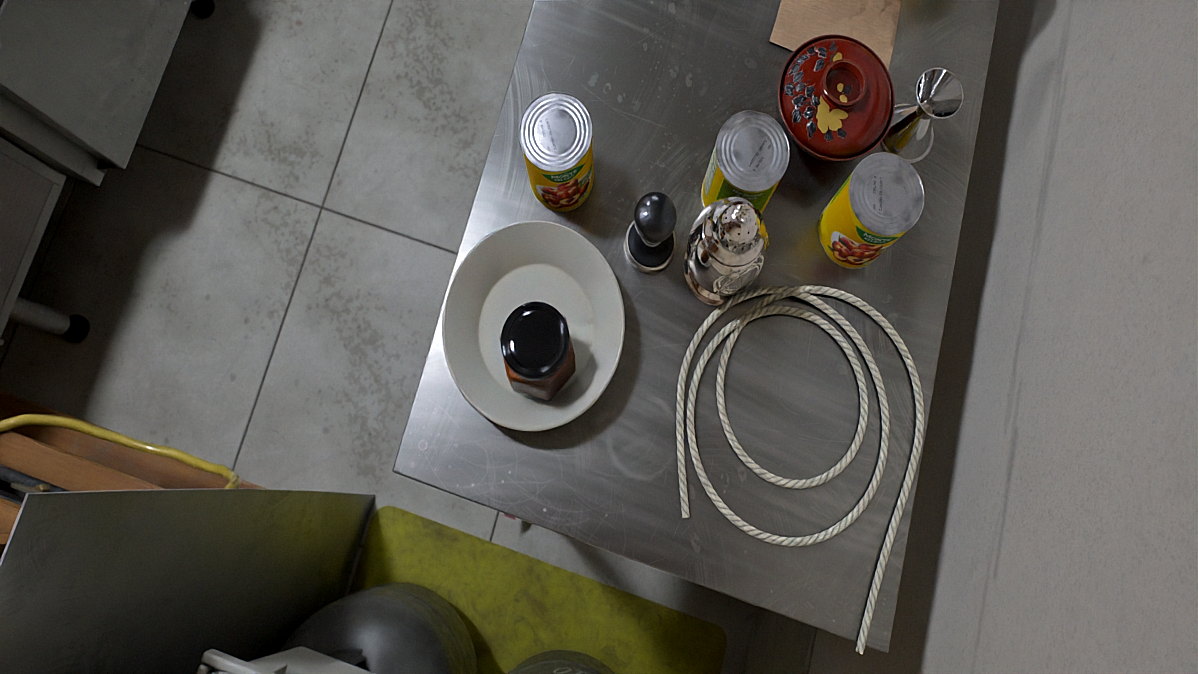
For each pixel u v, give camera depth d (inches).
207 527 39.86
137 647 35.88
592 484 29.07
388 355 67.80
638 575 63.94
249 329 68.39
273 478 65.81
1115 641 21.25
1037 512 26.59
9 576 25.83
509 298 30.34
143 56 58.90
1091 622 22.43
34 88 50.02
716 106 32.05
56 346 68.27
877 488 28.93
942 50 32.44
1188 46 24.57
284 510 49.37
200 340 68.24
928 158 31.50
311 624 49.83
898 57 32.40
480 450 29.36
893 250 30.75
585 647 62.73
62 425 49.07
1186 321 21.57
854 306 30.32
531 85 32.32
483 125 71.99
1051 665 23.77
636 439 29.38
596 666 55.93
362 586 63.84
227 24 74.33
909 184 27.09
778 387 29.72
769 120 27.60
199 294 69.07
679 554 28.54
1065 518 24.91
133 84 58.59
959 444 33.96
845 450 29.22
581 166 27.97
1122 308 24.64
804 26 32.67
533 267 30.57
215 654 35.48
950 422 35.45
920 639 33.07
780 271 30.63
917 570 35.07
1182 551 19.64
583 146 27.51
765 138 27.46
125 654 34.96
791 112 29.04
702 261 26.98
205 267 69.55
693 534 28.68
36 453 47.19
